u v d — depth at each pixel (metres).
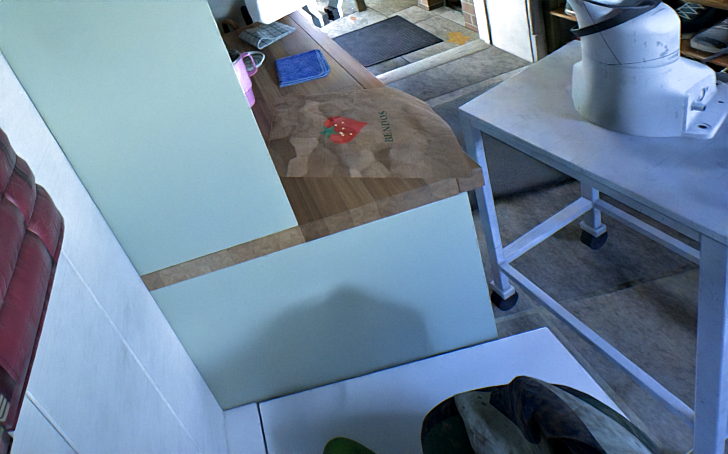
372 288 0.620
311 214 0.586
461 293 0.625
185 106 0.509
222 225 0.575
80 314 0.427
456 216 0.573
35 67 0.489
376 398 0.651
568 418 0.385
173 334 0.641
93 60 0.486
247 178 0.547
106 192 0.553
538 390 0.412
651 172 0.588
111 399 0.421
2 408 0.204
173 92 0.502
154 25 0.472
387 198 0.561
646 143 0.627
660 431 0.767
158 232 0.578
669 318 0.896
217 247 0.589
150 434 0.465
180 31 0.474
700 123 0.615
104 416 0.399
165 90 0.501
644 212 0.572
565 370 0.595
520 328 0.981
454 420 0.459
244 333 0.652
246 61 1.088
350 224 0.576
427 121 0.654
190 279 0.611
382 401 0.645
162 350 0.580
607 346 0.773
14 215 0.274
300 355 0.671
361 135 0.684
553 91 0.785
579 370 0.590
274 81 0.955
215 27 0.473
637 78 0.618
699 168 0.568
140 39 0.477
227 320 0.641
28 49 0.481
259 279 0.612
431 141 0.615
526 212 1.212
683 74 0.609
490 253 0.973
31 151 0.459
